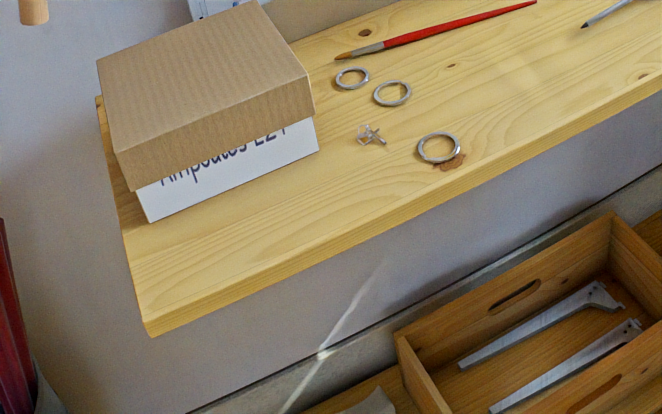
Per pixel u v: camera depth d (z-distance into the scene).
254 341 0.916
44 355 0.759
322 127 0.569
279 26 0.662
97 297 0.762
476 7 0.690
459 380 1.006
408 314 1.028
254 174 0.526
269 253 0.467
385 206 0.491
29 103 0.627
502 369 1.012
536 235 1.115
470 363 1.016
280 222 0.489
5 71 0.601
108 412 0.848
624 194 1.170
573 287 1.109
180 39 0.567
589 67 0.592
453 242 1.020
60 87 0.636
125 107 0.499
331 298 0.949
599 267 1.122
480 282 1.078
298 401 1.002
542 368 1.003
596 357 0.994
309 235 0.477
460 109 0.568
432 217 0.972
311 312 0.943
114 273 0.759
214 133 0.490
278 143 0.524
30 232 0.684
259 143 0.515
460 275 1.065
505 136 0.535
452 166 0.516
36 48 0.608
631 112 1.093
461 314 0.988
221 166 0.508
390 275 0.986
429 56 0.632
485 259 1.077
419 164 0.522
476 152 0.525
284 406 0.992
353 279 0.953
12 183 0.651
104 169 0.698
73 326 0.762
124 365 0.826
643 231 1.226
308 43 0.673
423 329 0.961
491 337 1.057
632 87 0.564
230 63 0.529
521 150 0.528
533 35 0.640
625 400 0.951
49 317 0.740
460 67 0.613
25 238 0.684
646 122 1.127
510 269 1.016
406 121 0.563
